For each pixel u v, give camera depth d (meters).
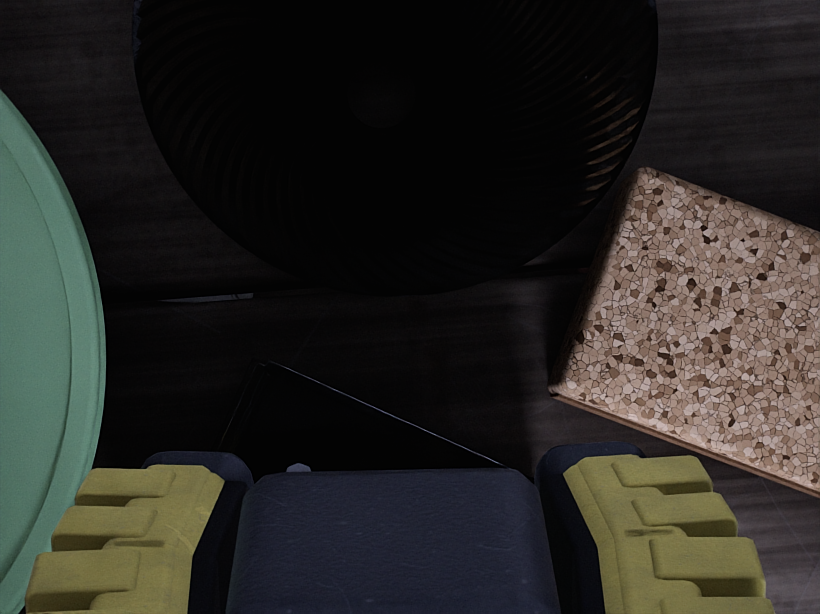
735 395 0.508
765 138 0.541
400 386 0.532
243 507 0.151
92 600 0.211
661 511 0.226
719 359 0.508
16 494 0.437
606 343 0.506
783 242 0.510
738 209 0.510
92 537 0.224
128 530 0.224
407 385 0.532
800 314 0.509
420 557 0.139
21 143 0.439
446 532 0.143
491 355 0.534
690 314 0.508
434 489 0.150
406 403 0.532
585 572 0.217
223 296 1.012
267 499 0.149
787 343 0.509
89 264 0.447
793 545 0.536
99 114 0.532
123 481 0.236
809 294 0.510
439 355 0.533
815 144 0.542
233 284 0.533
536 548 0.141
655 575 0.212
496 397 0.534
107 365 0.529
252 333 0.531
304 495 0.149
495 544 0.141
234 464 0.243
